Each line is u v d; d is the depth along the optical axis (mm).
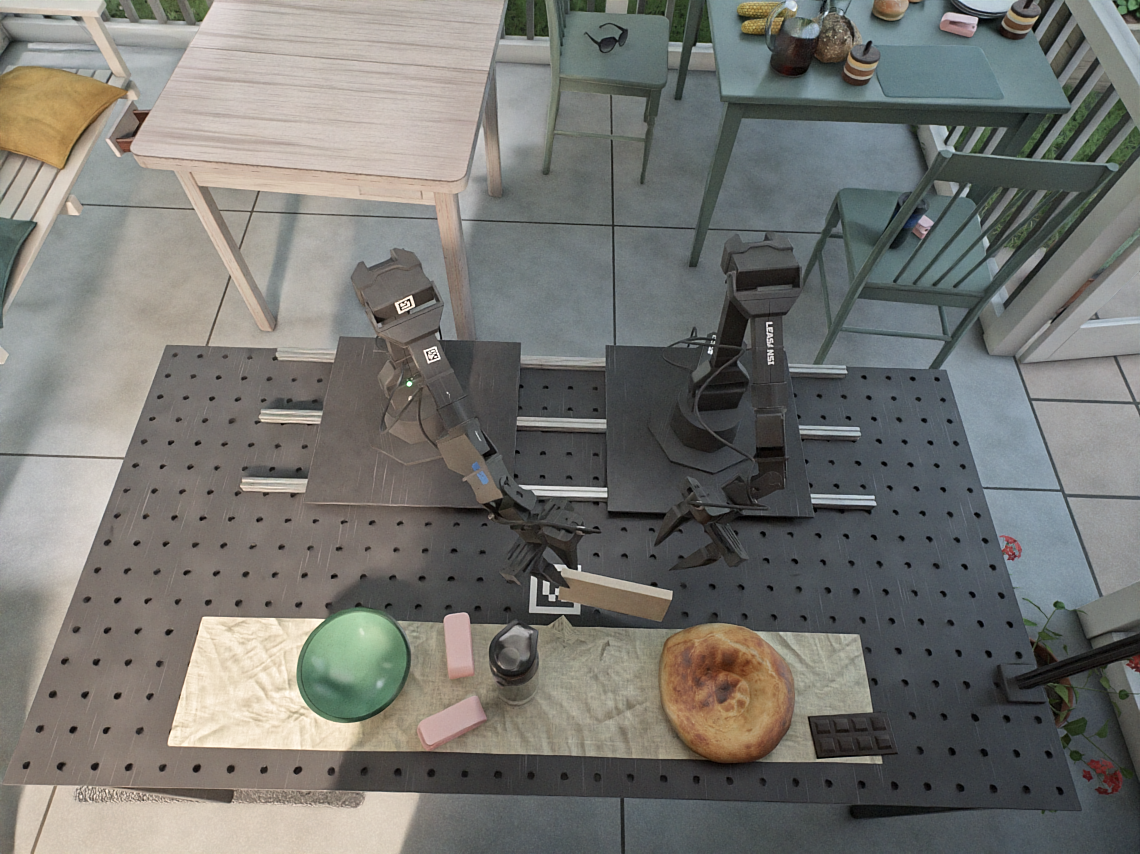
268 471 1353
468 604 1236
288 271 2674
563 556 1125
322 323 2557
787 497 1324
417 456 1337
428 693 1160
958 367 2531
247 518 1305
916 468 1392
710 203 2460
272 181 1948
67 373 2423
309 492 1305
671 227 2842
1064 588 2133
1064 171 1664
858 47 2068
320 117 1921
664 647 1182
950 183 2878
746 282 1014
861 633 1228
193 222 2786
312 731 1127
